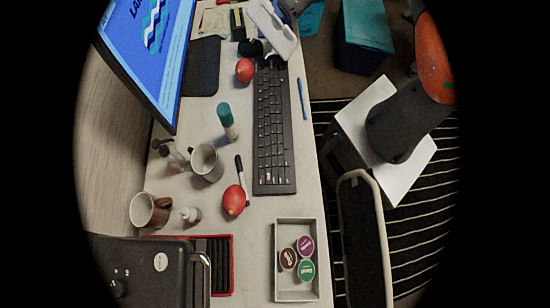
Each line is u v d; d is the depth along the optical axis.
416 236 1.146
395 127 0.592
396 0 1.967
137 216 0.458
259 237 0.503
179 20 0.530
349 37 1.304
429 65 0.375
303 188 0.543
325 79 1.567
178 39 0.525
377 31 1.327
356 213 0.617
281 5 0.543
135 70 0.329
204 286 0.236
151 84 0.387
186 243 0.243
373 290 0.505
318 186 0.544
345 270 0.684
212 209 0.528
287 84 0.637
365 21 1.361
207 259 0.249
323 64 1.619
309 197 0.535
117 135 0.468
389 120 0.611
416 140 0.570
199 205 0.532
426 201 1.219
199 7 0.809
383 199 0.675
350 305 0.625
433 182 1.261
